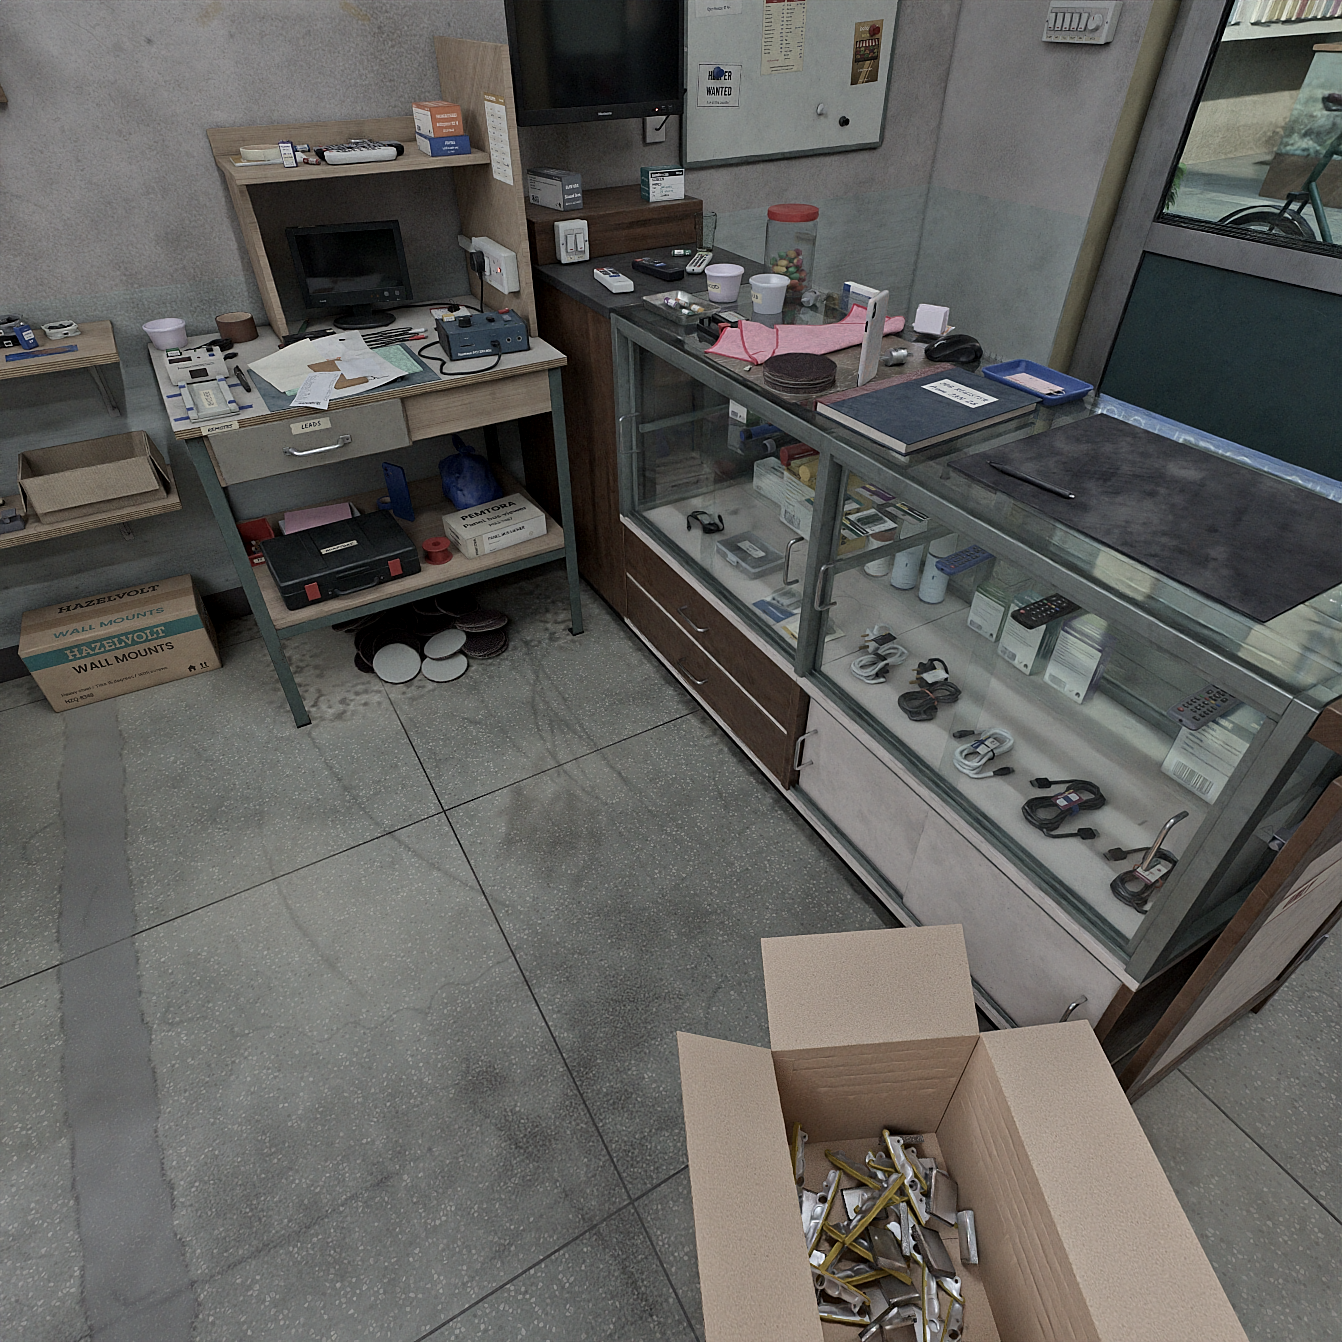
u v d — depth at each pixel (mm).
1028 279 2689
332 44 1896
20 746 2095
